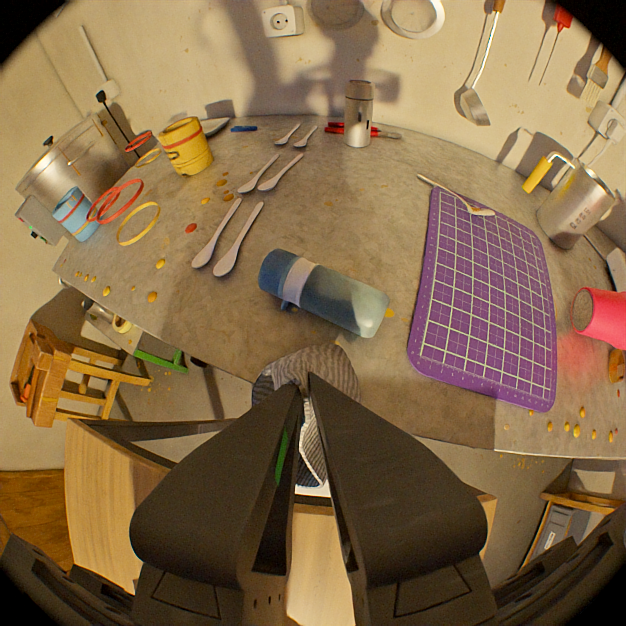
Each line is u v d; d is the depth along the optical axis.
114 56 0.217
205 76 0.347
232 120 0.461
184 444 0.926
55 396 0.487
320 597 0.094
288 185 0.306
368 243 0.254
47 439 0.592
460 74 0.217
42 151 0.333
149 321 0.234
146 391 1.035
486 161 0.340
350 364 0.192
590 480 0.436
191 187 0.332
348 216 0.272
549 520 0.463
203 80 0.359
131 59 0.249
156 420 0.973
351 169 0.315
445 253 0.240
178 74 0.333
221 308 0.234
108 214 0.347
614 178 0.149
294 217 0.277
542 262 0.230
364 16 0.171
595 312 0.140
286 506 0.051
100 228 0.331
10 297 0.405
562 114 0.150
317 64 0.300
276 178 0.308
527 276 0.222
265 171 0.327
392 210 0.274
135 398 1.021
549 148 0.234
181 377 1.060
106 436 0.169
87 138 0.310
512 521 0.606
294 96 0.391
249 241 0.266
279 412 0.060
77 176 0.343
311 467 0.091
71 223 0.274
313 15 0.169
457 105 0.283
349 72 0.303
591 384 0.156
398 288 0.229
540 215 0.257
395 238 0.255
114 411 0.990
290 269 0.191
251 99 0.414
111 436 0.177
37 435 0.531
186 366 1.081
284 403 0.065
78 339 0.822
